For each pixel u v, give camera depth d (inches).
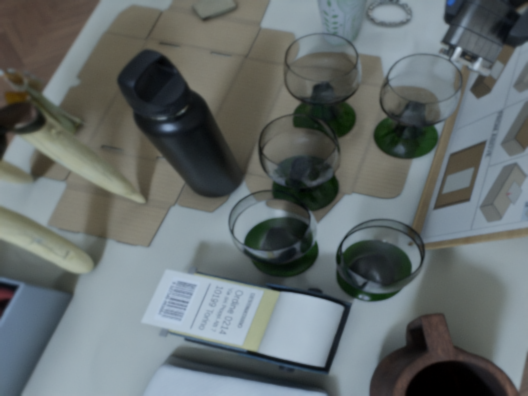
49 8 67.04
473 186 22.85
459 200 23.32
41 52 64.69
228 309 21.14
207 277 21.64
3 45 65.11
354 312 24.02
